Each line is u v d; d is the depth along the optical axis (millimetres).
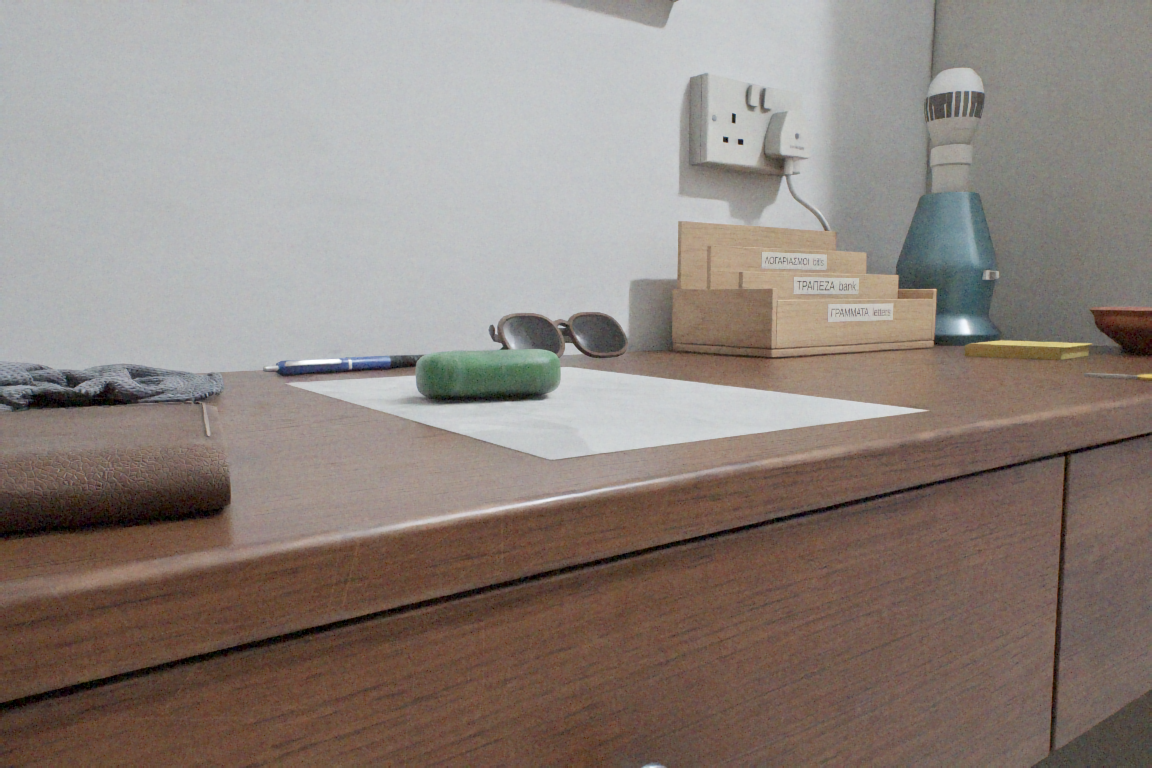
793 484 287
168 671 178
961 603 369
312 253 645
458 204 715
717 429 337
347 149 654
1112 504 453
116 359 573
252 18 606
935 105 924
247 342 622
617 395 452
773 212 950
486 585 218
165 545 182
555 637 237
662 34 832
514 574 222
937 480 342
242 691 187
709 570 273
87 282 559
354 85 654
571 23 768
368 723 205
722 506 266
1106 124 947
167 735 178
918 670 353
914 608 347
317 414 382
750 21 903
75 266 554
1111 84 941
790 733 305
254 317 623
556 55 761
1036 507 403
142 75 568
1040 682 420
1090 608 447
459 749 222
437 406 407
